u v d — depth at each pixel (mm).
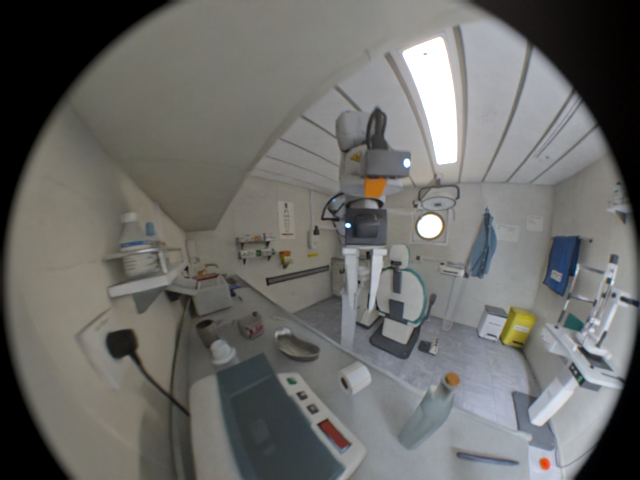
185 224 797
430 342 1401
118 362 89
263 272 1860
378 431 197
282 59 65
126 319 144
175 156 173
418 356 1307
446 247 1722
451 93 320
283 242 1985
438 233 1802
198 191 361
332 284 2939
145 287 153
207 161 225
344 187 175
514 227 1014
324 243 2586
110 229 122
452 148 755
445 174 1231
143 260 161
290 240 2061
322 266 2652
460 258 1611
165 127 103
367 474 132
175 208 453
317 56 64
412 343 1457
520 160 524
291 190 1880
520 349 971
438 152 861
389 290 1270
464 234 1504
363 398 268
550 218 645
